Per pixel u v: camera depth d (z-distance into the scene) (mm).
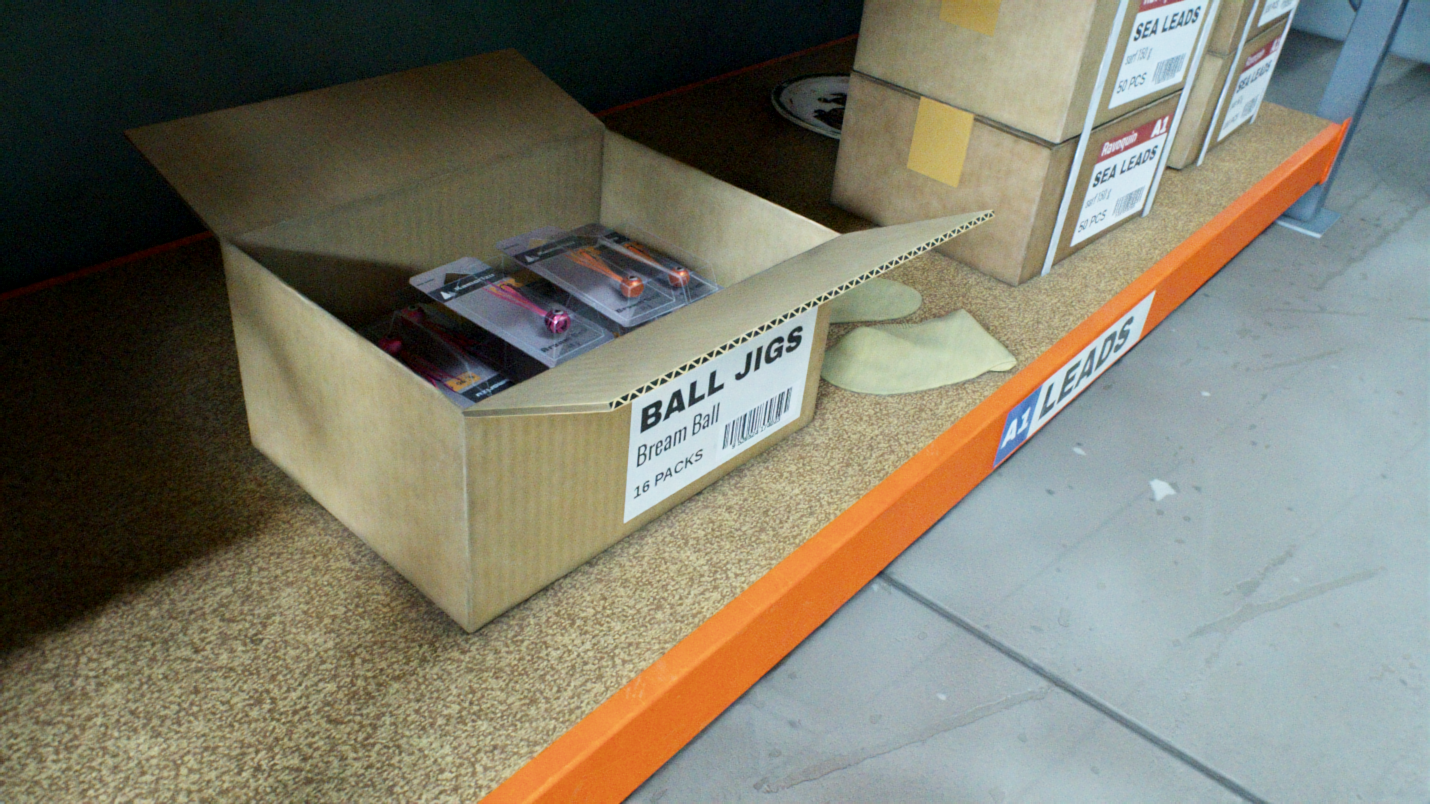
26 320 736
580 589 581
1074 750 690
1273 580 838
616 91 1201
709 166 1048
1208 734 710
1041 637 767
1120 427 987
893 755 674
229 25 844
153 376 699
